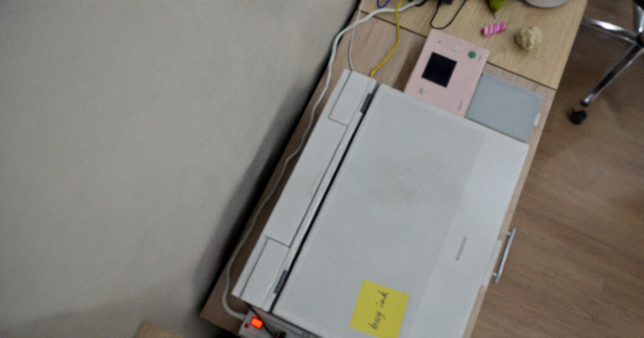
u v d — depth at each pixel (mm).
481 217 761
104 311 531
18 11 265
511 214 943
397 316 713
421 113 811
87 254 445
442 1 1062
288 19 708
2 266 341
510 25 1067
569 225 1668
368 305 719
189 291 814
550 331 1565
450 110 936
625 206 1691
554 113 1789
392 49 1039
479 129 805
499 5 1052
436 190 773
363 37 1051
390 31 1057
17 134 302
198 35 470
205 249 800
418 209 763
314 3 801
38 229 362
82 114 354
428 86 950
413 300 723
